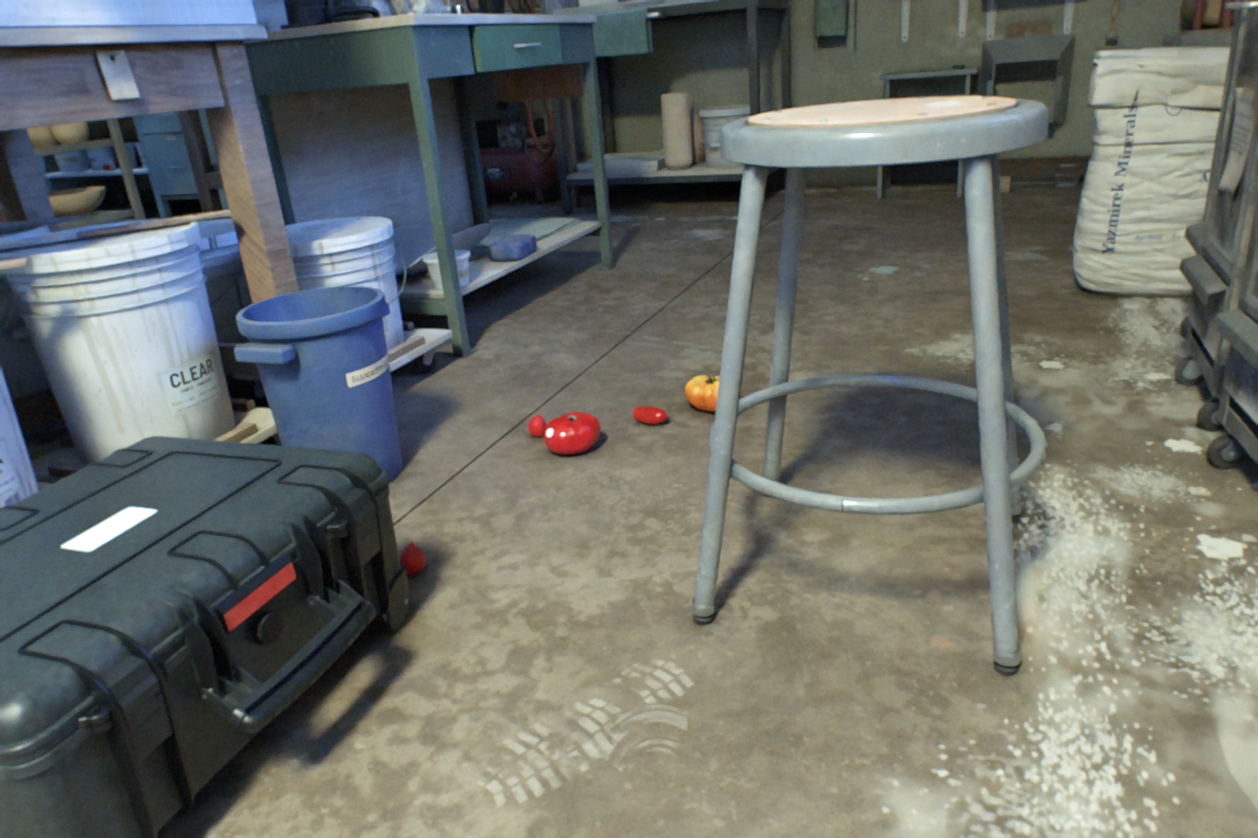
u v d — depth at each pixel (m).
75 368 1.460
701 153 4.165
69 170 5.457
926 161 0.863
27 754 0.716
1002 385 0.934
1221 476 1.389
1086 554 1.220
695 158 4.169
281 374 1.478
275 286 1.686
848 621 1.126
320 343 1.456
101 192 3.237
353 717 1.035
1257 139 1.345
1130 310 2.187
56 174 5.444
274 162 2.279
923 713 0.964
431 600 1.250
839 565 1.246
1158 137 2.115
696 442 1.674
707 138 3.934
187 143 2.340
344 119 2.580
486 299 2.831
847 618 1.132
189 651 0.856
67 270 1.382
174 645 0.841
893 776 0.886
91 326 1.432
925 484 1.445
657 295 2.700
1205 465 1.426
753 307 2.491
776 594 1.194
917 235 3.173
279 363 1.422
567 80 2.965
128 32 1.341
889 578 1.207
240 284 2.129
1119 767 0.873
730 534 1.350
